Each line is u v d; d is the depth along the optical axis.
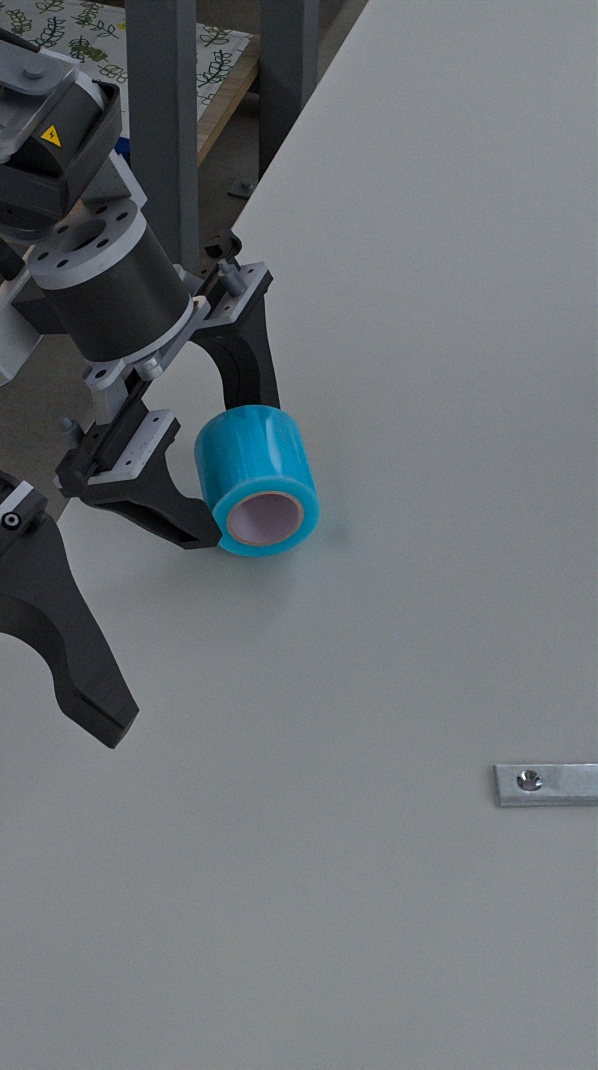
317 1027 0.860
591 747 0.960
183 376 1.123
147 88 1.953
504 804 0.935
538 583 1.028
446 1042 0.856
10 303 0.987
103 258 0.937
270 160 2.436
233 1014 0.863
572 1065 0.849
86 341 0.964
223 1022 0.861
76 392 2.265
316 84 2.653
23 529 0.694
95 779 0.943
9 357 0.977
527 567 1.035
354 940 0.889
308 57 2.345
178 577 1.026
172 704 0.973
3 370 0.974
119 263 0.941
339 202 1.227
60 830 0.924
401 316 1.159
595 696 0.981
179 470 1.076
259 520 1.039
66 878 0.907
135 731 0.962
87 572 1.027
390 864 0.915
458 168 1.252
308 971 0.878
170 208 2.044
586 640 1.004
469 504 1.063
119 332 0.956
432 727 0.967
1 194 0.930
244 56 2.349
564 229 1.214
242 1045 0.853
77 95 0.924
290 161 1.253
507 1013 0.866
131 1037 0.855
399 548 1.042
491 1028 0.861
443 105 1.295
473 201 1.230
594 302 1.171
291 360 1.133
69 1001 0.866
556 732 0.966
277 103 2.377
